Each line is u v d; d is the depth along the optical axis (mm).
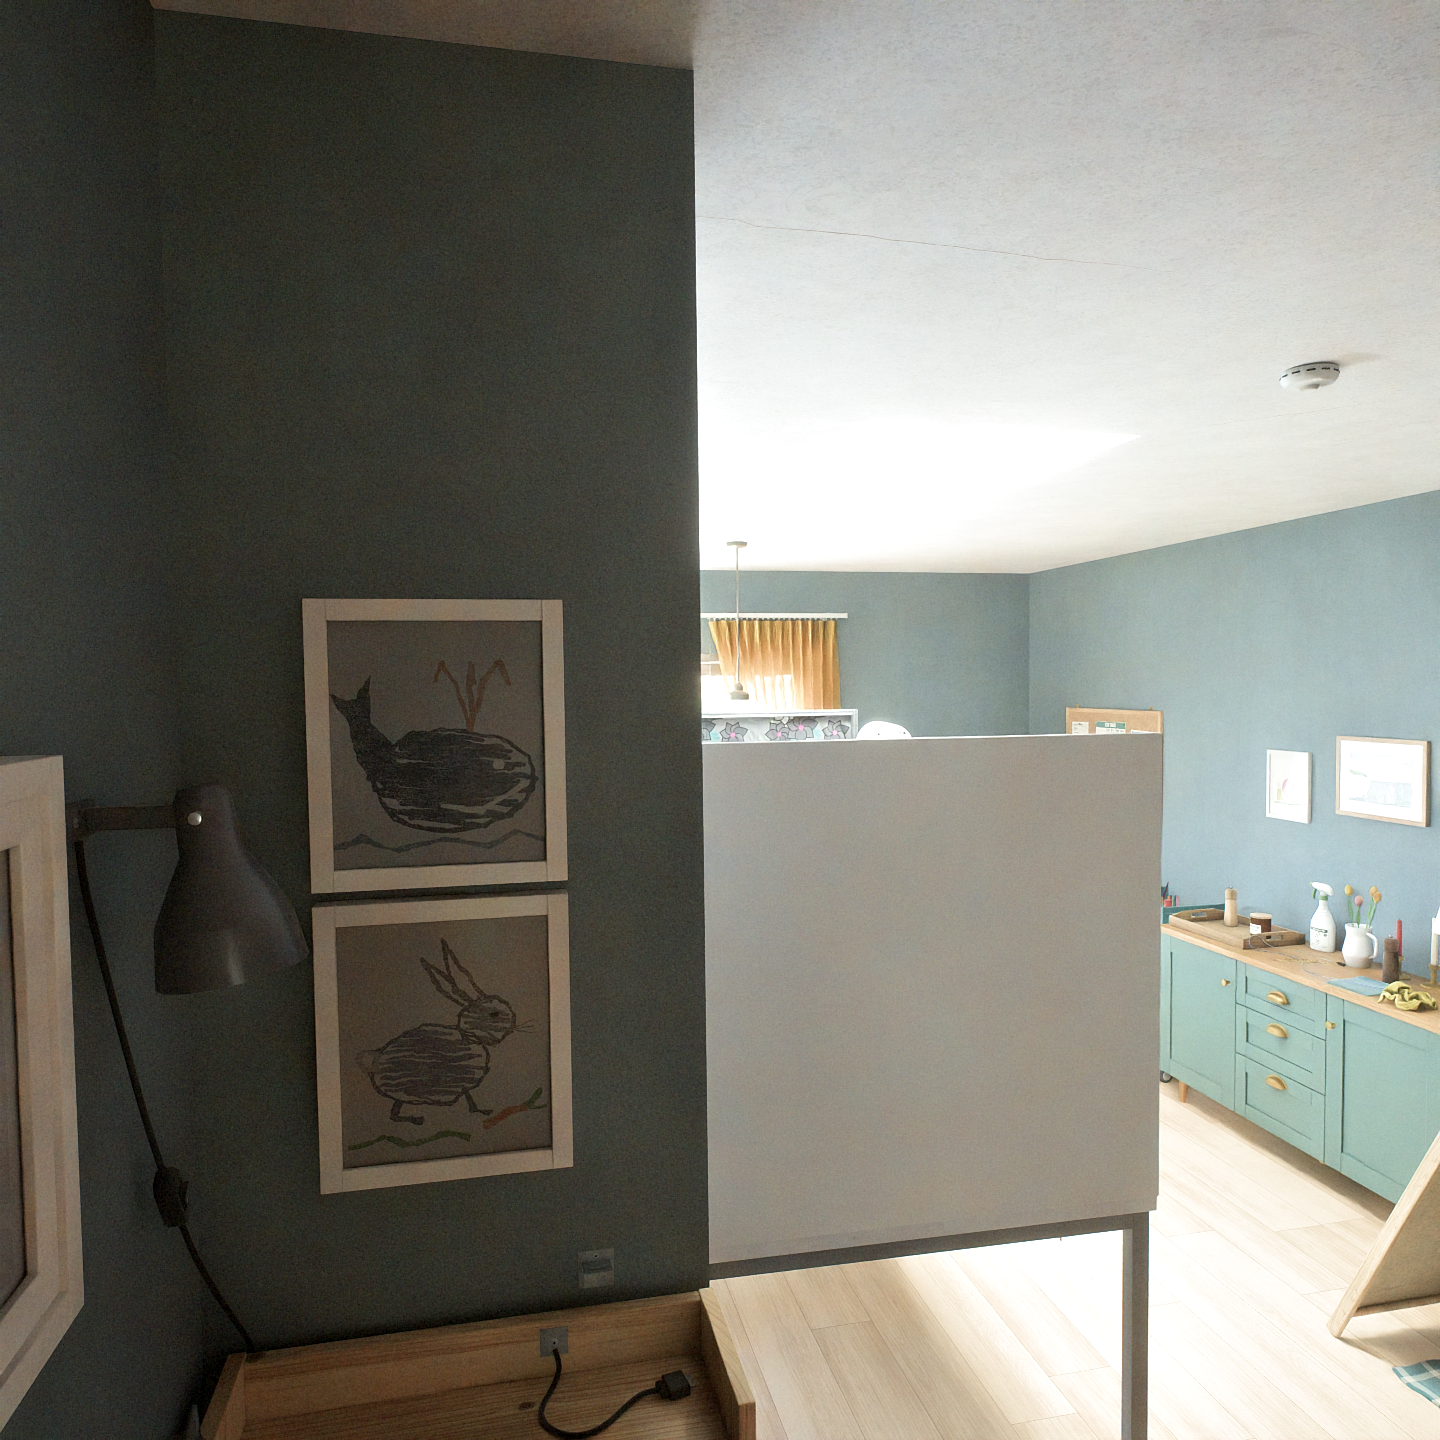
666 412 1147
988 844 2015
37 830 638
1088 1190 2089
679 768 1167
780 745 1928
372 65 1067
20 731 697
